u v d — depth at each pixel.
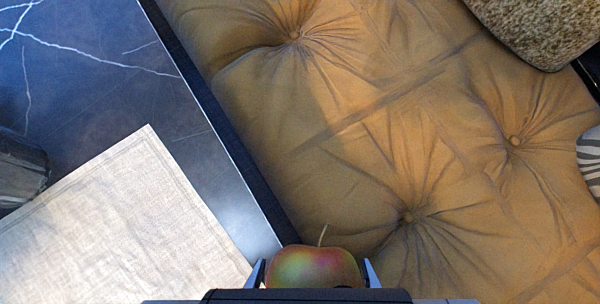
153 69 0.433
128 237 0.396
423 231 0.733
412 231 0.748
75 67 0.426
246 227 0.410
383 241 0.708
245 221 0.411
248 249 0.406
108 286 0.386
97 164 0.407
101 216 0.398
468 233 0.707
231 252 0.403
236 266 0.401
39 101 0.415
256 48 0.767
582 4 0.630
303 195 0.691
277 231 1.135
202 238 0.403
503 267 0.689
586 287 0.695
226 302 0.143
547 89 0.750
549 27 0.673
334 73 0.736
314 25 0.782
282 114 0.703
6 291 0.377
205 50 0.747
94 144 0.412
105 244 0.393
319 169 0.678
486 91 0.770
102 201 0.401
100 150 0.411
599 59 1.347
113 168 0.408
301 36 0.803
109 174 0.407
